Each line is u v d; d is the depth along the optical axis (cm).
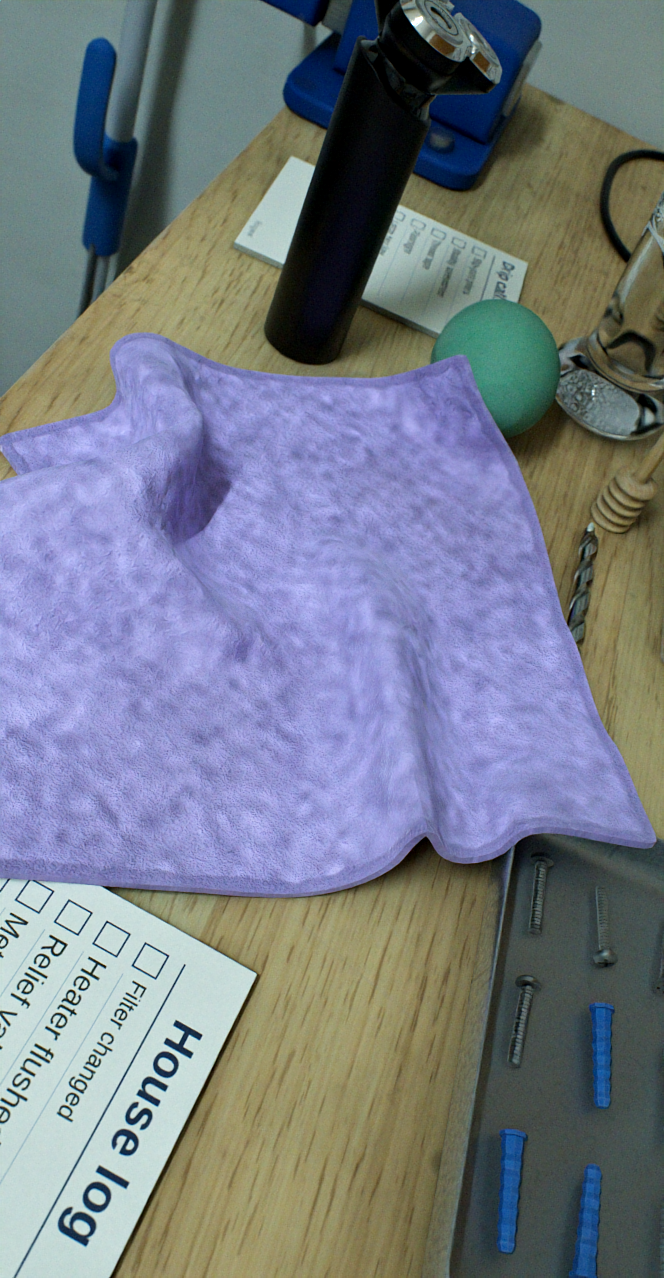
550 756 37.3
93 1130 26.9
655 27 74.0
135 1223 26.0
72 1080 27.5
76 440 41.4
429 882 34.8
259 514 41.7
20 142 95.9
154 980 29.7
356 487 44.7
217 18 82.9
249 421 45.1
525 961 33.9
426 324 53.7
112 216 90.5
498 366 45.1
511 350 45.1
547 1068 32.0
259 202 56.5
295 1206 27.7
